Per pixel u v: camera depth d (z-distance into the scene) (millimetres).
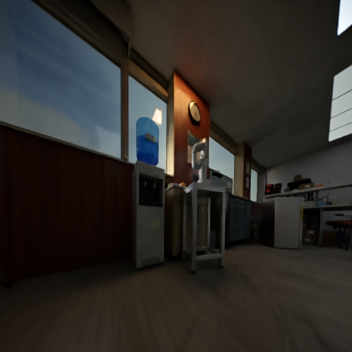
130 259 1273
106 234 1155
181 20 1221
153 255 1076
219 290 734
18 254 822
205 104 2037
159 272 970
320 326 492
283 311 570
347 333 462
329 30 1269
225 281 844
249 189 3356
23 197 828
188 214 1304
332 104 2054
